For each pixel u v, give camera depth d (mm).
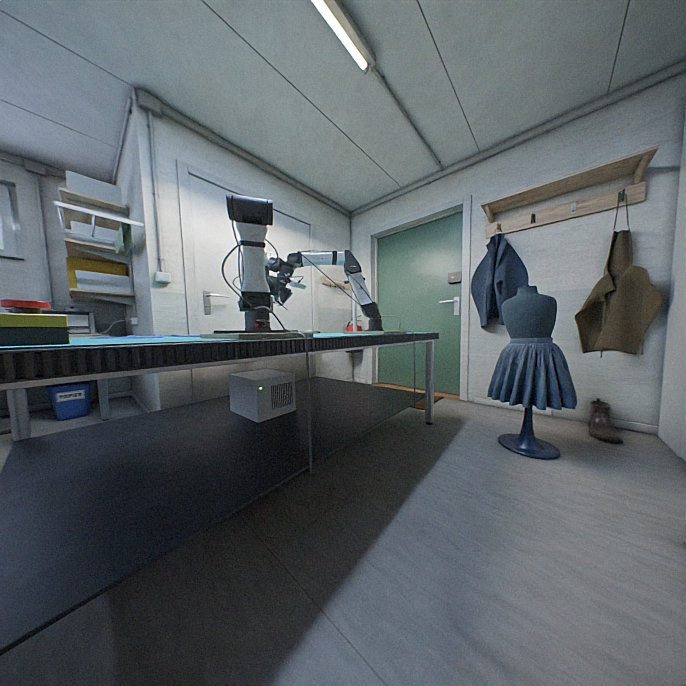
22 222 1649
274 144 1550
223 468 660
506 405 1641
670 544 599
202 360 388
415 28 963
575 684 365
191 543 618
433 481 859
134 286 1607
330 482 860
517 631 430
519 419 1438
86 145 1540
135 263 1516
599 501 750
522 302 1027
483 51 1045
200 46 1015
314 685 367
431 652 403
